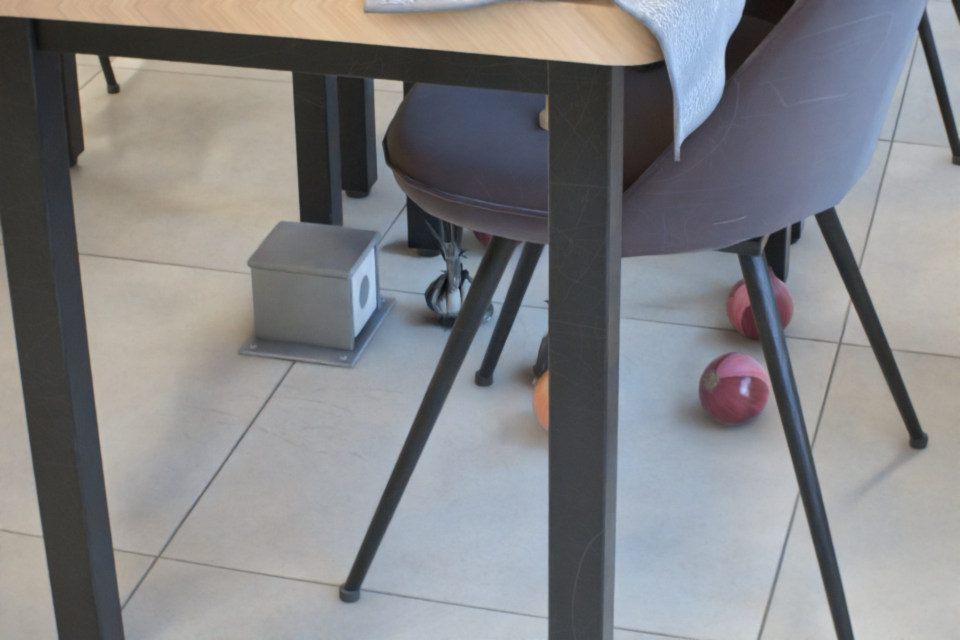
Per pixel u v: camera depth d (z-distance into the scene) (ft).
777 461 7.500
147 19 4.769
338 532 7.155
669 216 5.813
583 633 5.431
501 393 7.940
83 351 5.574
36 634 6.658
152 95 10.498
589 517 5.262
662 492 7.341
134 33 5.015
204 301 8.602
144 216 9.299
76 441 5.594
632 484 7.388
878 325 7.246
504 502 7.302
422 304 8.555
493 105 6.300
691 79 4.619
